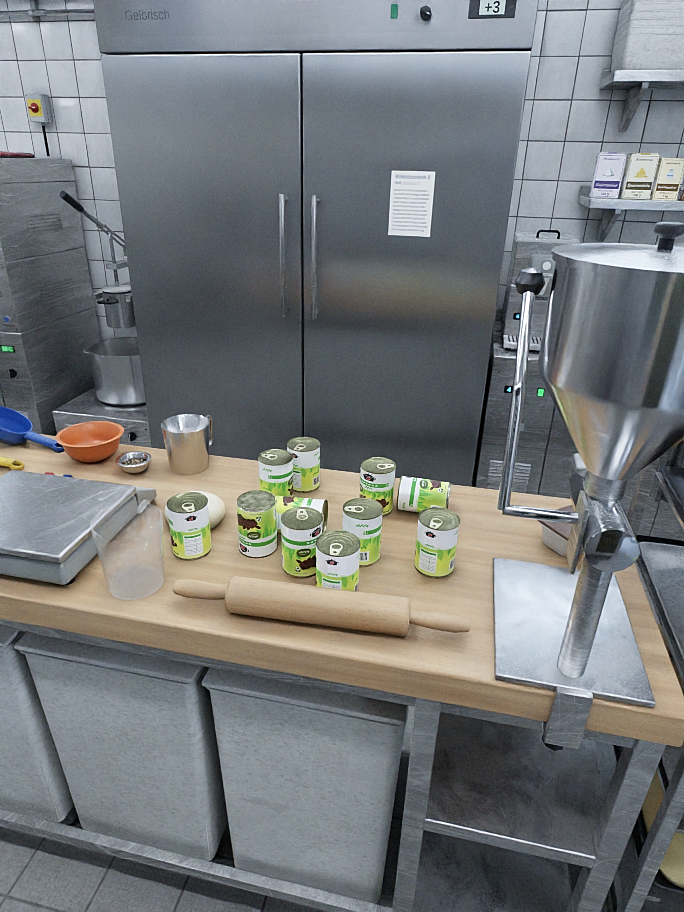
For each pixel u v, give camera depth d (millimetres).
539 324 2468
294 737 1120
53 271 2973
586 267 634
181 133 2163
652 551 1323
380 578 1086
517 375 762
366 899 1317
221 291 2389
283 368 2476
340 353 2394
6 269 2673
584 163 2564
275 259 2287
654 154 2298
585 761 1186
